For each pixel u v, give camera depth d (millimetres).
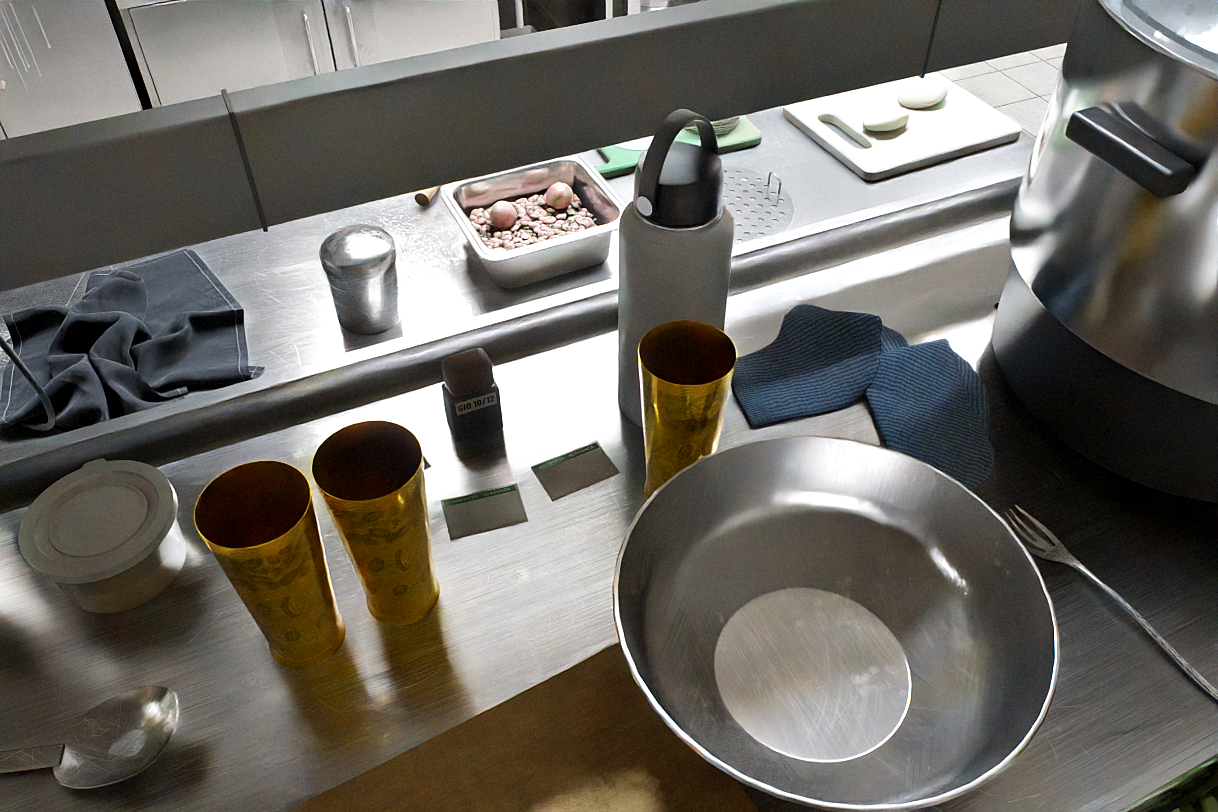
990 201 1115
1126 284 689
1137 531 784
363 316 980
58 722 662
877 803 590
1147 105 626
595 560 763
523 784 634
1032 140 1284
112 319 947
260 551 585
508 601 736
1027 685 609
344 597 737
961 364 919
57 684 683
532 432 860
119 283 988
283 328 1005
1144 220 657
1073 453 845
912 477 715
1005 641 654
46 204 681
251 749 650
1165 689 683
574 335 974
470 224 1025
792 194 1187
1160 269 662
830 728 663
